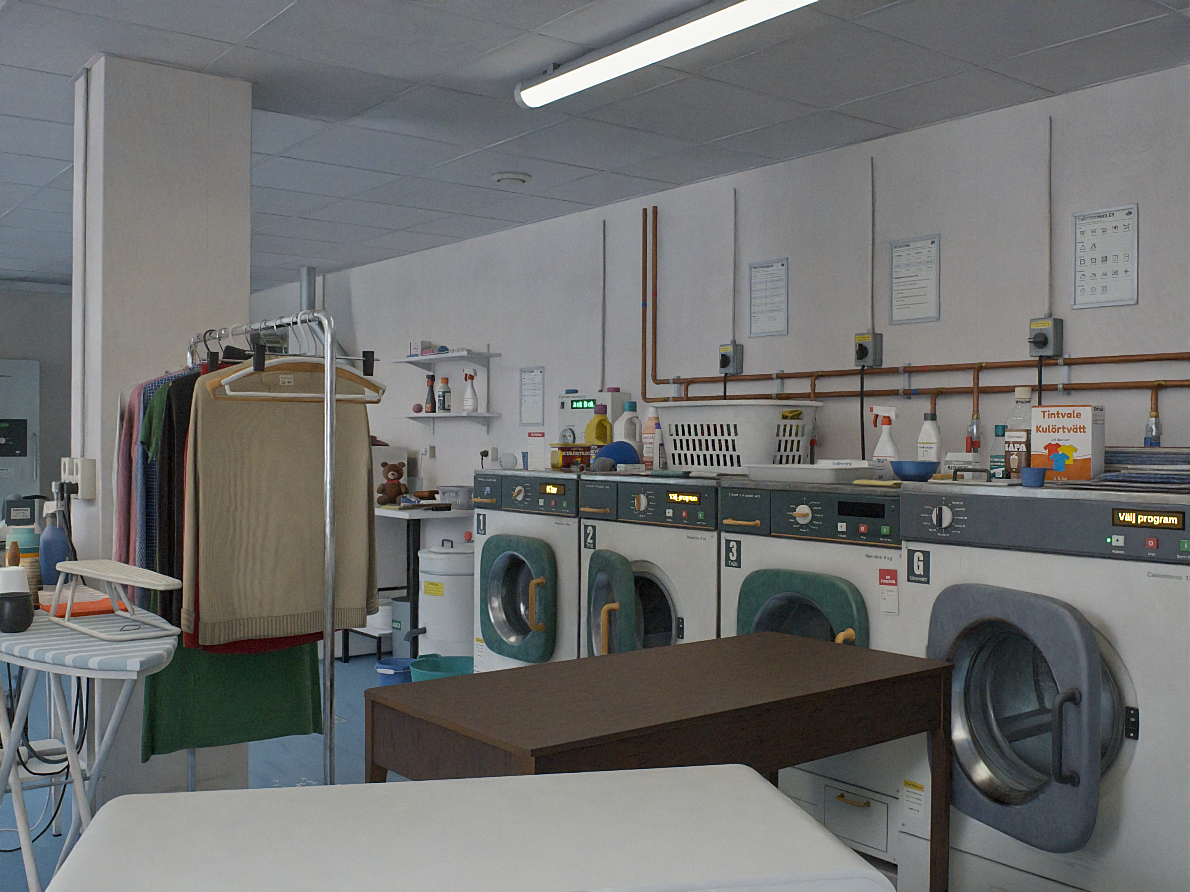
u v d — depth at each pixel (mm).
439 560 5659
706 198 5037
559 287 5890
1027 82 3610
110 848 1161
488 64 3487
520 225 6139
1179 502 2430
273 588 2840
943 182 4078
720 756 2288
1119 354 3569
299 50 3361
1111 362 3548
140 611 2580
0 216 5929
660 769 1463
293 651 3171
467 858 1147
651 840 1203
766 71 3535
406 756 2318
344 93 3788
